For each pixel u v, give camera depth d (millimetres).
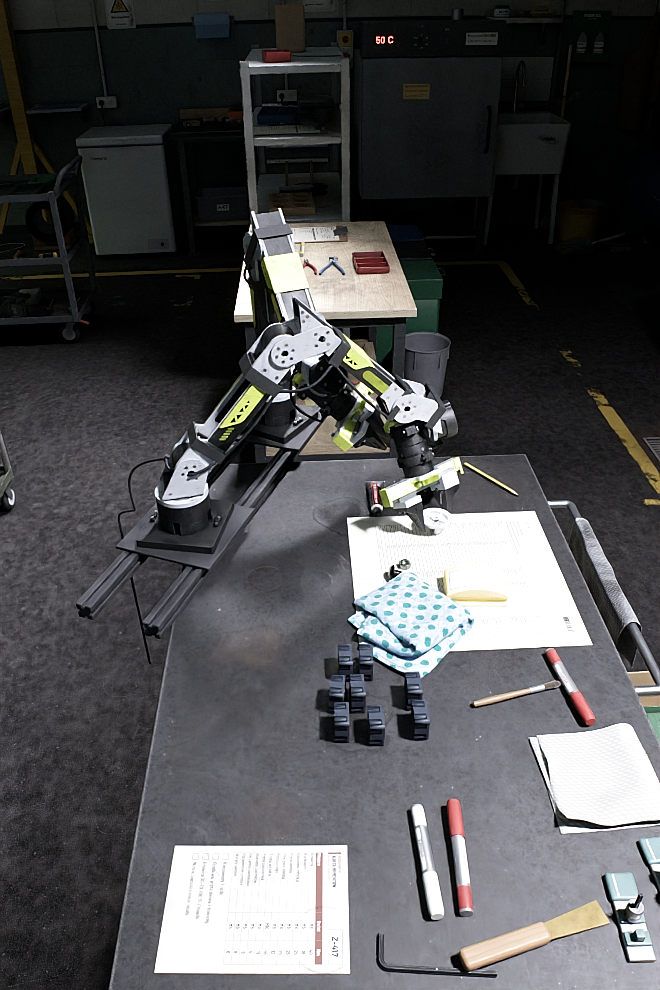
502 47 4696
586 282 4994
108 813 1888
